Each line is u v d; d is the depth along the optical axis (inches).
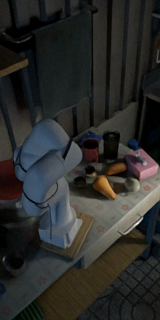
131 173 57.44
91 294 65.69
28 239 46.05
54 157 33.12
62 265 45.11
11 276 44.21
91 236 48.31
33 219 50.96
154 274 76.48
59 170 33.03
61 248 46.25
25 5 43.62
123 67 67.76
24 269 44.26
